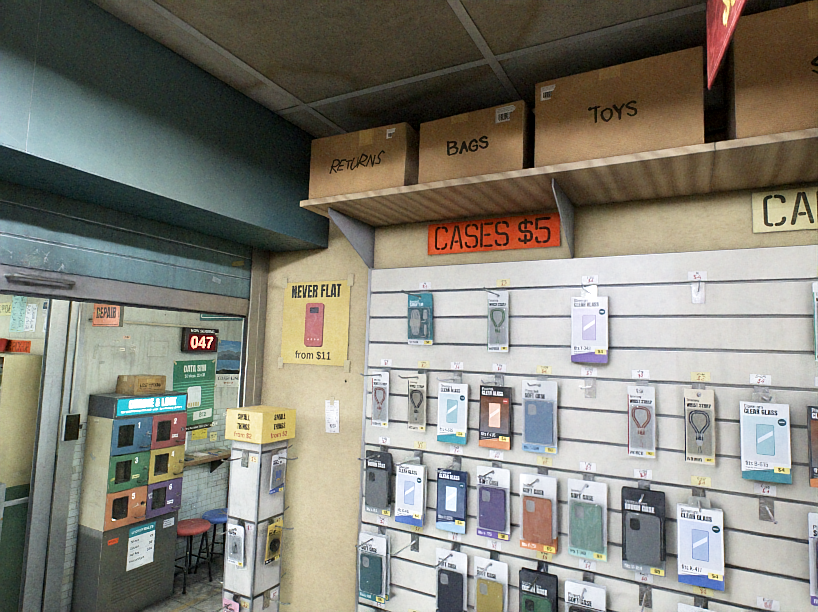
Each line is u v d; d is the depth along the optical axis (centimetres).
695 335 127.2
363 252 170.9
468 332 155.6
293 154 170.3
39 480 332.0
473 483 150.3
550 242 147.7
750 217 125.8
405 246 171.3
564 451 139.2
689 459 122.9
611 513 132.3
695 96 107.8
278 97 153.5
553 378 142.5
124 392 365.5
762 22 103.3
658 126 110.8
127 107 119.5
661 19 112.3
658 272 132.5
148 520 365.9
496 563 141.6
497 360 150.5
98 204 137.0
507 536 141.8
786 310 119.0
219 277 179.3
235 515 160.6
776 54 101.7
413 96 150.2
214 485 452.1
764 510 117.2
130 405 353.6
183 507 424.0
